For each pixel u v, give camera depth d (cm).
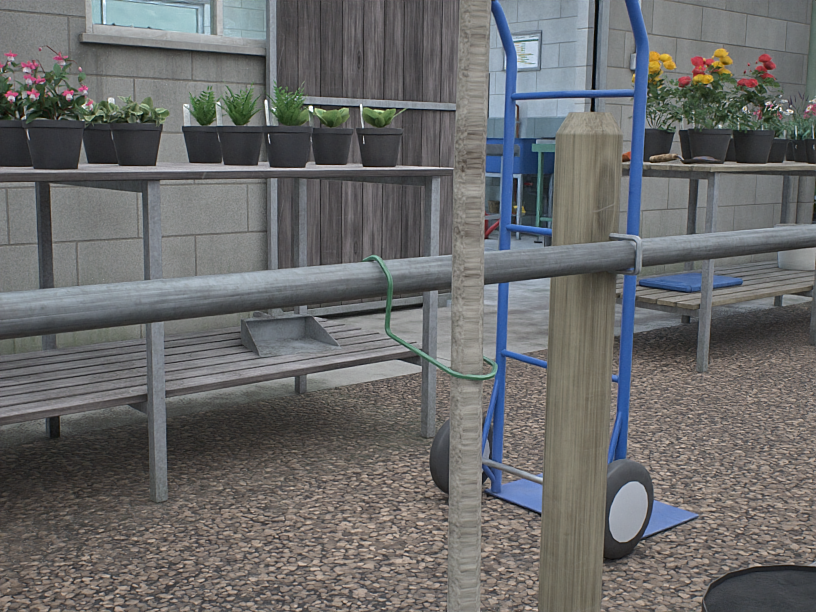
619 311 499.9
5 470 249.6
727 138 391.1
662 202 628.0
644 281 407.6
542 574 101.0
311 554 201.8
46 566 194.3
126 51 389.6
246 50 419.7
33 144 212.4
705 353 367.7
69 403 217.3
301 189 318.7
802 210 735.3
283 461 259.8
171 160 407.9
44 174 200.3
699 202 654.2
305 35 435.1
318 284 69.3
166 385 234.4
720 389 343.4
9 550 201.6
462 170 65.8
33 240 375.7
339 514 223.6
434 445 228.5
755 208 699.2
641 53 194.0
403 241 486.6
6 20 359.2
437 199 272.2
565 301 95.2
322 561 198.5
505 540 210.4
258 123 432.0
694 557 203.1
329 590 185.8
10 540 206.6
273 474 249.6
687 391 340.0
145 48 394.5
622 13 579.4
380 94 465.8
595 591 99.9
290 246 444.3
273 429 288.3
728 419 305.9
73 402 218.2
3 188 366.2
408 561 199.1
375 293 73.1
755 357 396.3
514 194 922.5
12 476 245.3
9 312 55.8
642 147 196.9
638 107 195.6
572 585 99.0
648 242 94.1
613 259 90.1
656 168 368.3
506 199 224.7
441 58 487.4
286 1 426.8
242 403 315.7
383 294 74.0
